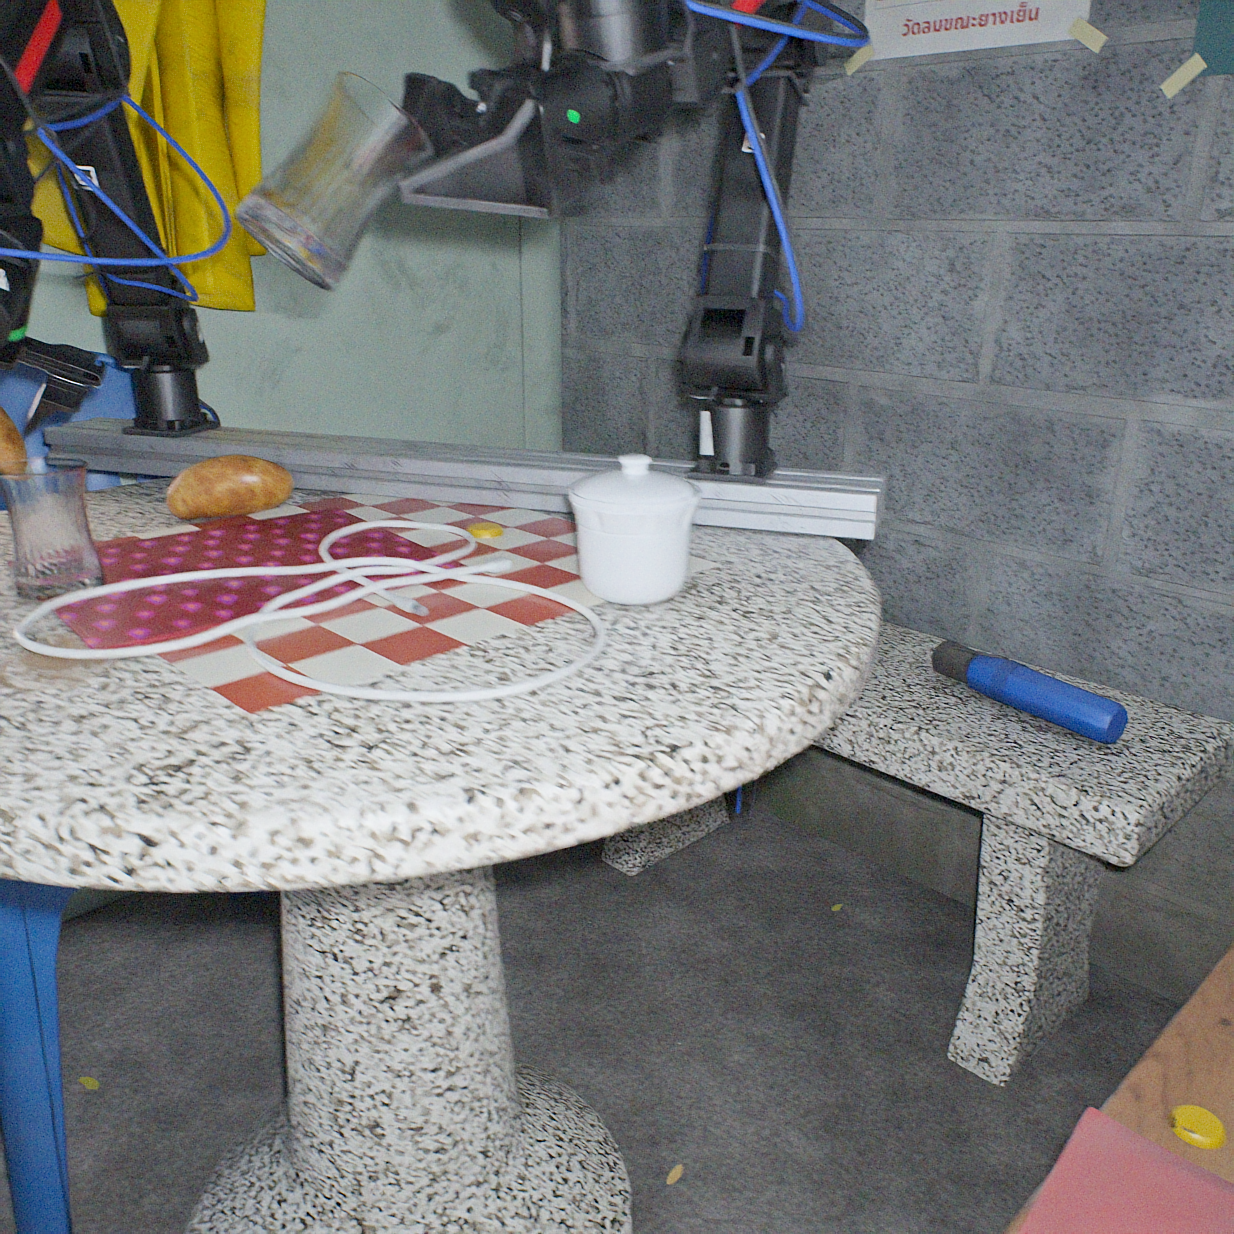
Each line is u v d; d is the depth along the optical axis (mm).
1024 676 1286
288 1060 989
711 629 736
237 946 1565
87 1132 1250
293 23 1522
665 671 668
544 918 1631
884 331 1535
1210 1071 745
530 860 1776
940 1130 1260
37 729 588
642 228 1806
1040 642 1481
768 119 899
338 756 561
